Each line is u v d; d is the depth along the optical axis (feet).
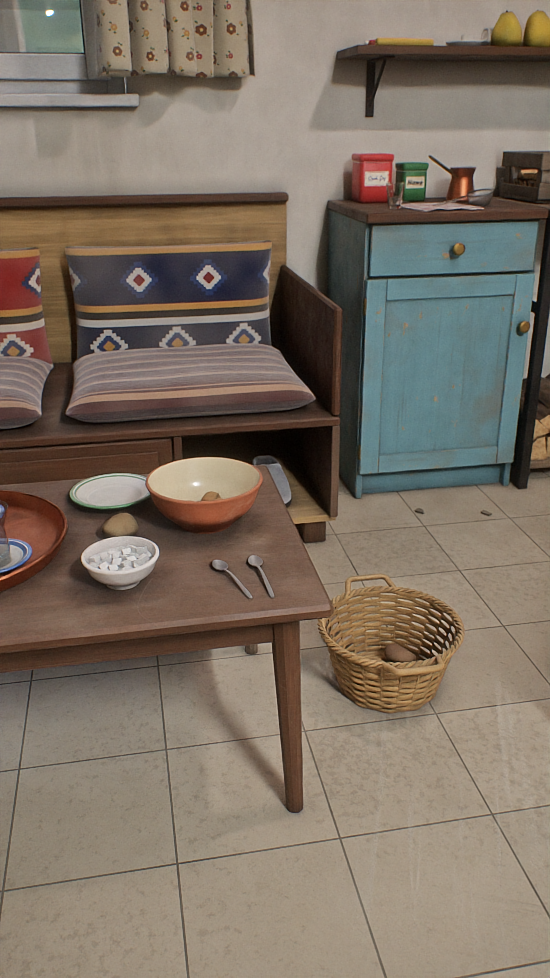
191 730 4.922
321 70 7.560
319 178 7.935
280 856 4.073
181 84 7.390
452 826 4.242
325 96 7.654
